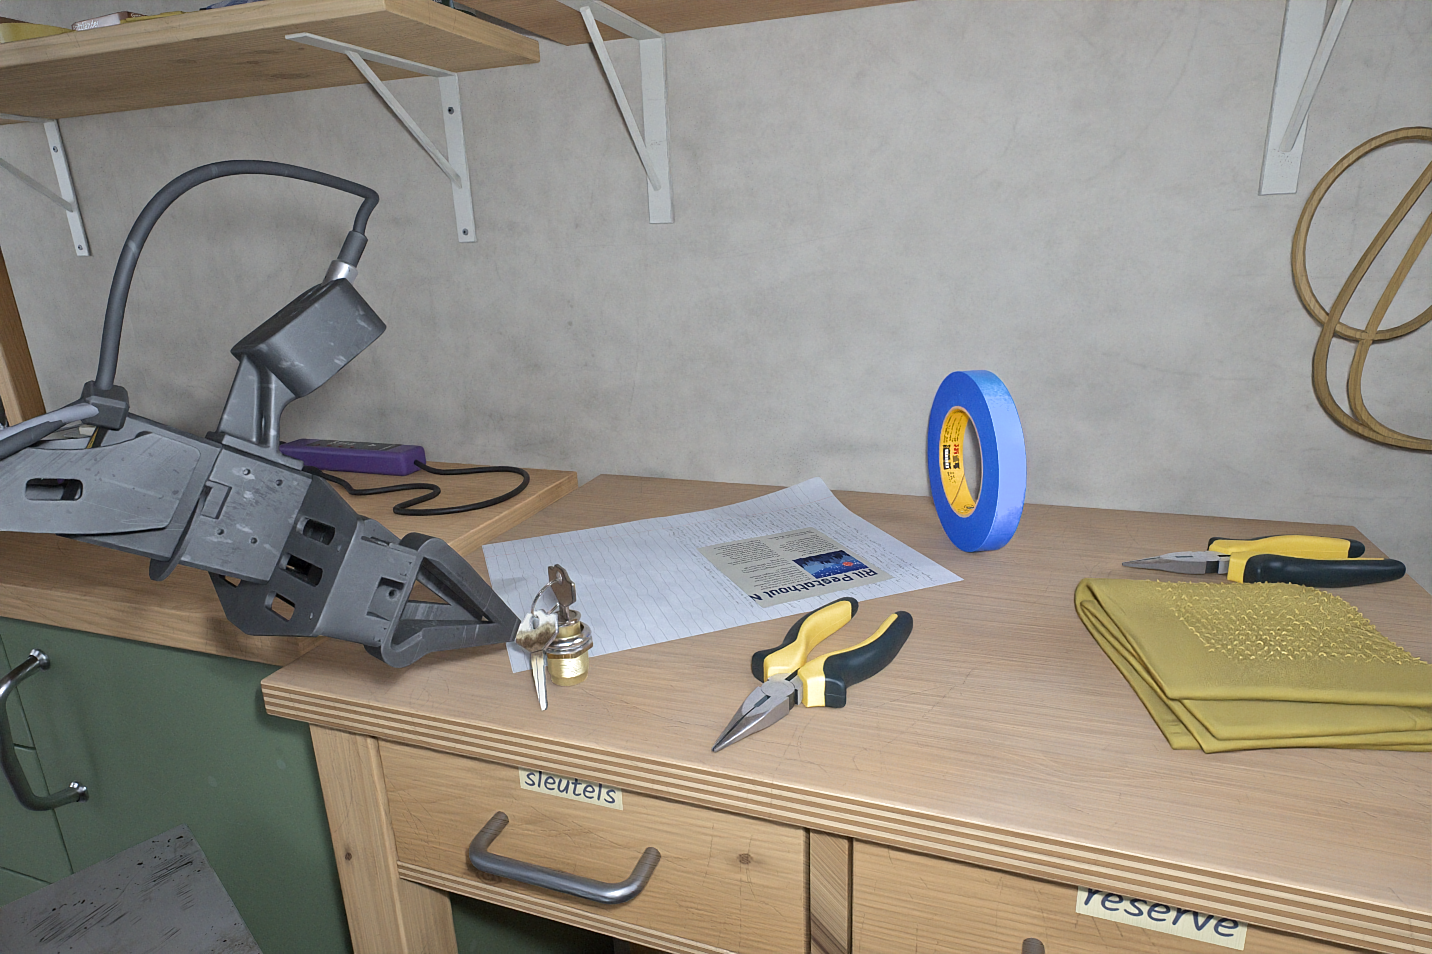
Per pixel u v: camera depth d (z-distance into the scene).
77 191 0.963
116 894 0.506
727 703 0.411
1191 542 0.592
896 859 0.364
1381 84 0.540
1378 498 0.605
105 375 0.275
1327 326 0.540
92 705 0.668
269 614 0.306
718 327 0.741
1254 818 0.321
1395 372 0.580
